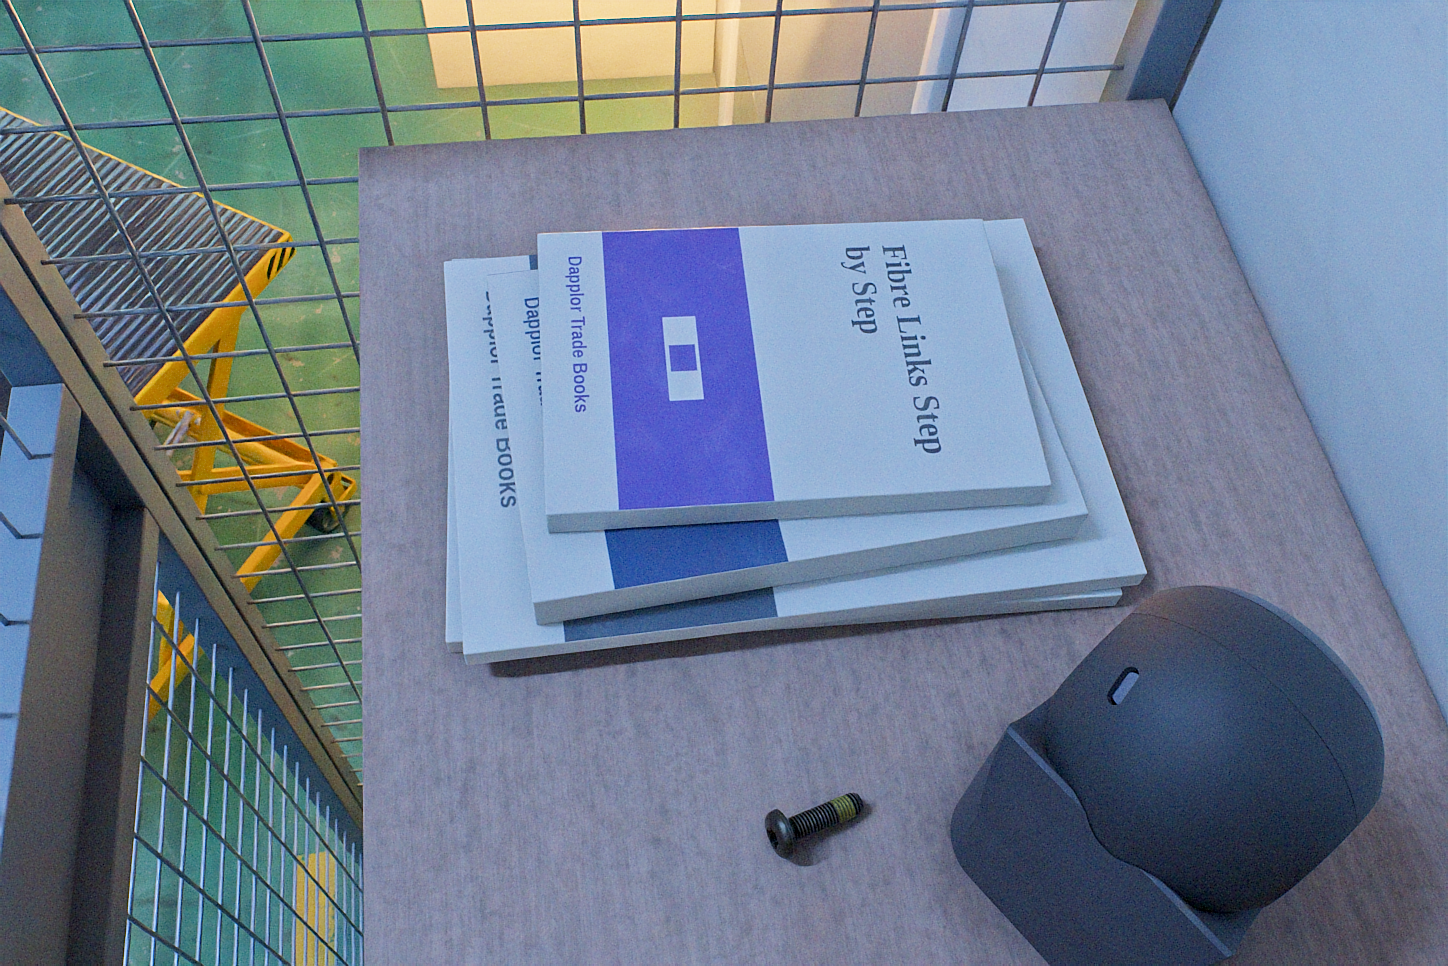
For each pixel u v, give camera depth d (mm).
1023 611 587
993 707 564
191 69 2594
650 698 554
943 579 567
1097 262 702
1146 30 737
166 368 1472
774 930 508
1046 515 562
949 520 557
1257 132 697
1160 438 644
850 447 554
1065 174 734
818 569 554
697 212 699
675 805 531
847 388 570
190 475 1687
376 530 586
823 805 525
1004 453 558
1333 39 623
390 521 589
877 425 561
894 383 573
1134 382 661
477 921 502
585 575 531
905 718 558
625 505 531
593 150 717
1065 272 696
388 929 498
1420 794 557
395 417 618
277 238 1579
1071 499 568
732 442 551
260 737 1212
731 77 2464
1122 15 839
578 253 598
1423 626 601
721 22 2535
